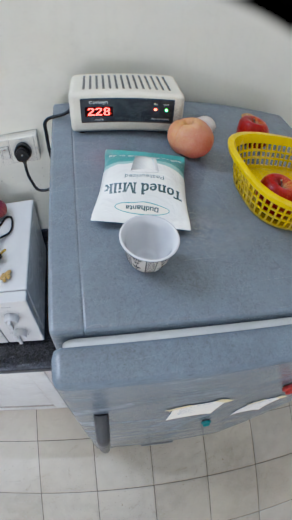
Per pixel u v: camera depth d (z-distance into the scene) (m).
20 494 1.539
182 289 0.392
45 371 1.068
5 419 1.729
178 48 0.521
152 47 0.524
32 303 0.842
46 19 0.440
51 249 0.426
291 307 0.375
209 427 1.071
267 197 0.373
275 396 0.627
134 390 0.384
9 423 1.719
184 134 0.449
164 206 0.424
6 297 0.769
